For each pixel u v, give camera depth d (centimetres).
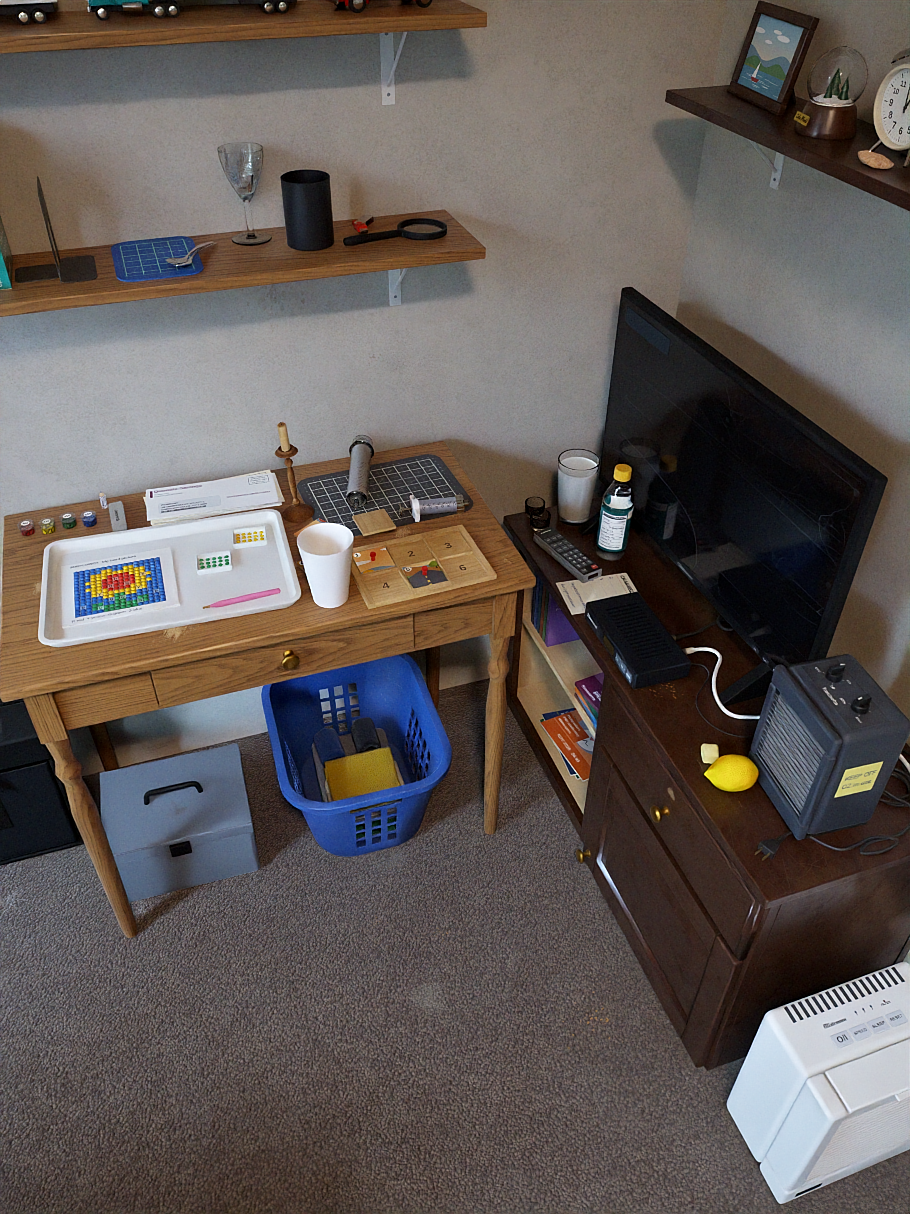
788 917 142.5
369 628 161.5
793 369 169.3
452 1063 172.6
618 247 188.1
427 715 207.0
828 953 156.5
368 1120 165.0
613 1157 160.6
